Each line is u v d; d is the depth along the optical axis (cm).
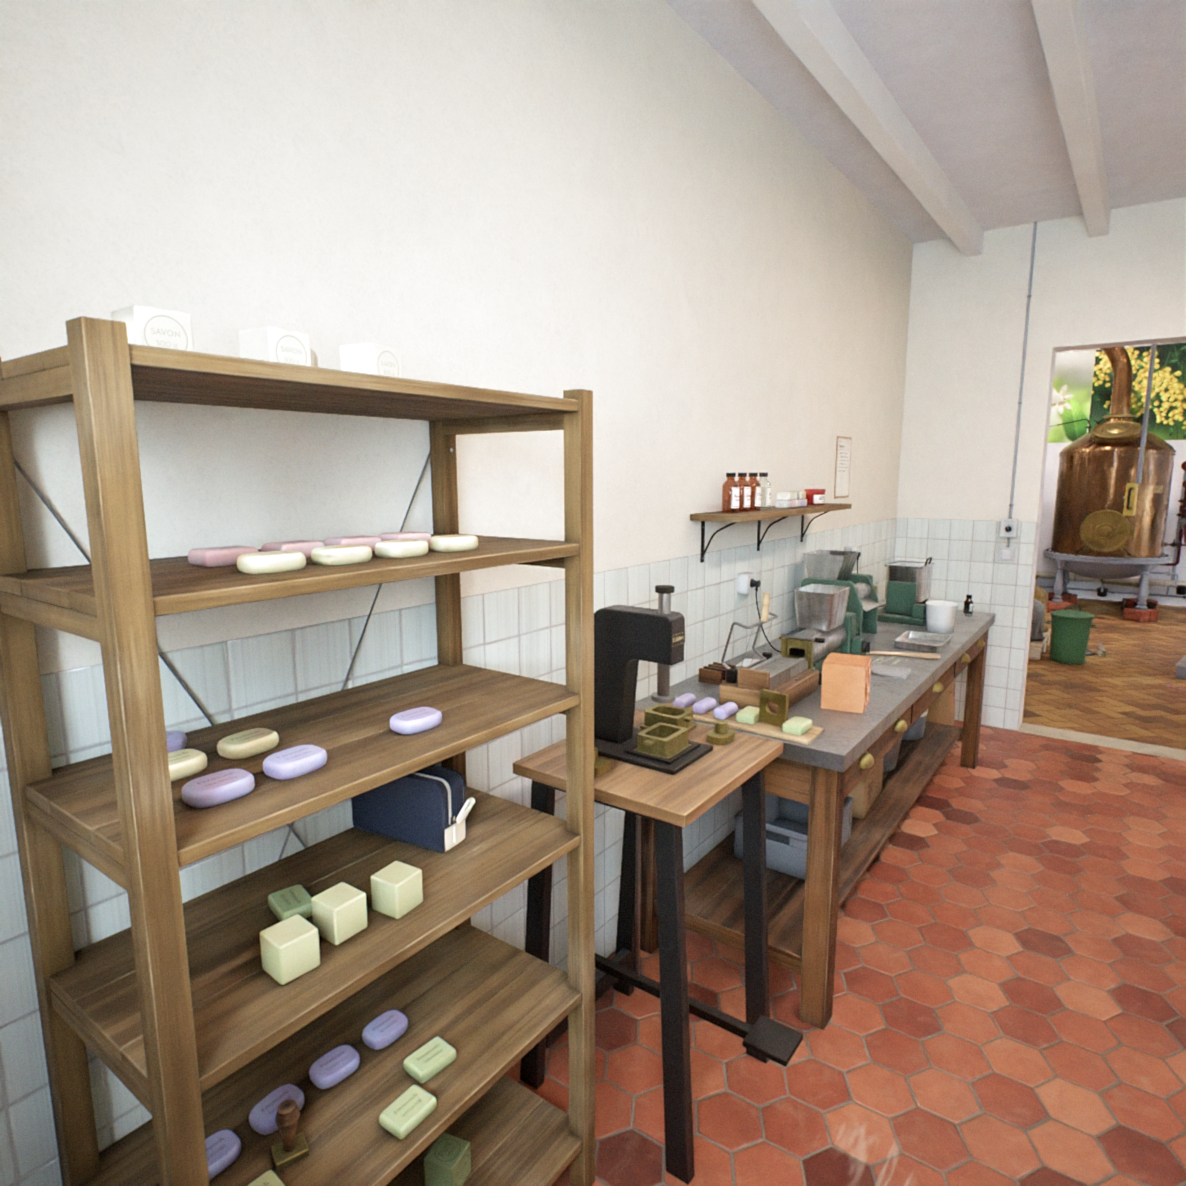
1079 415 932.3
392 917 124.9
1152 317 400.6
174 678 126.8
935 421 469.9
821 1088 195.5
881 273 418.3
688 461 261.8
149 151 116.4
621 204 216.6
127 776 81.8
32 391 85.3
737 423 290.1
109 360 76.3
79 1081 115.2
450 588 168.4
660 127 229.1
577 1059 162.3
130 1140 124.0
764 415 309.6
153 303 118.8
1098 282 412.3
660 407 243.8
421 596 169.1
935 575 481.5
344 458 149.7
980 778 393.1
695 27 238.4
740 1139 180.6
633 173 220.0
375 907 126.5
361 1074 137.6
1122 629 763.5
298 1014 102.6
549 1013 153.0
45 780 107.2
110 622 79.2
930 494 477.1
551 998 157.3
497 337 181.0
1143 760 417.0
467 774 186.5
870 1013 222.5
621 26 209.0
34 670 105.5
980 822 344.0
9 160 102.6
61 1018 112.4
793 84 273.6
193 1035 90.0
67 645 113.5
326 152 140.5
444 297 166.6
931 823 343.2
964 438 461.4
